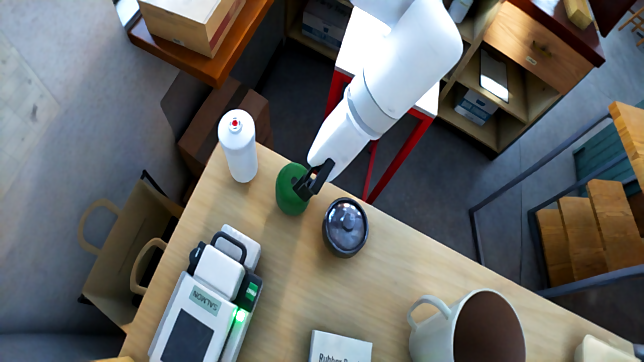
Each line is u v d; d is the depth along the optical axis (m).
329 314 0.487
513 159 1.871
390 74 0.292
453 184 1.704
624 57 2.989
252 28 0.675
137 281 0.768
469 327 0.415
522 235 1.640
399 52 0.279
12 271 0.434
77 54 0.485
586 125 0.900
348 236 0.470
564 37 1.048
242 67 1.359
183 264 0.479
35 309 0.508
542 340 0.515
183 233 0.499
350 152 0.357
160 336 0.341
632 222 1.243
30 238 0.467
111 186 0.706
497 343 0.365
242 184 0.555
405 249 0.555
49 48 0.417
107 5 0.521
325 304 0.492
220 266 0.392
